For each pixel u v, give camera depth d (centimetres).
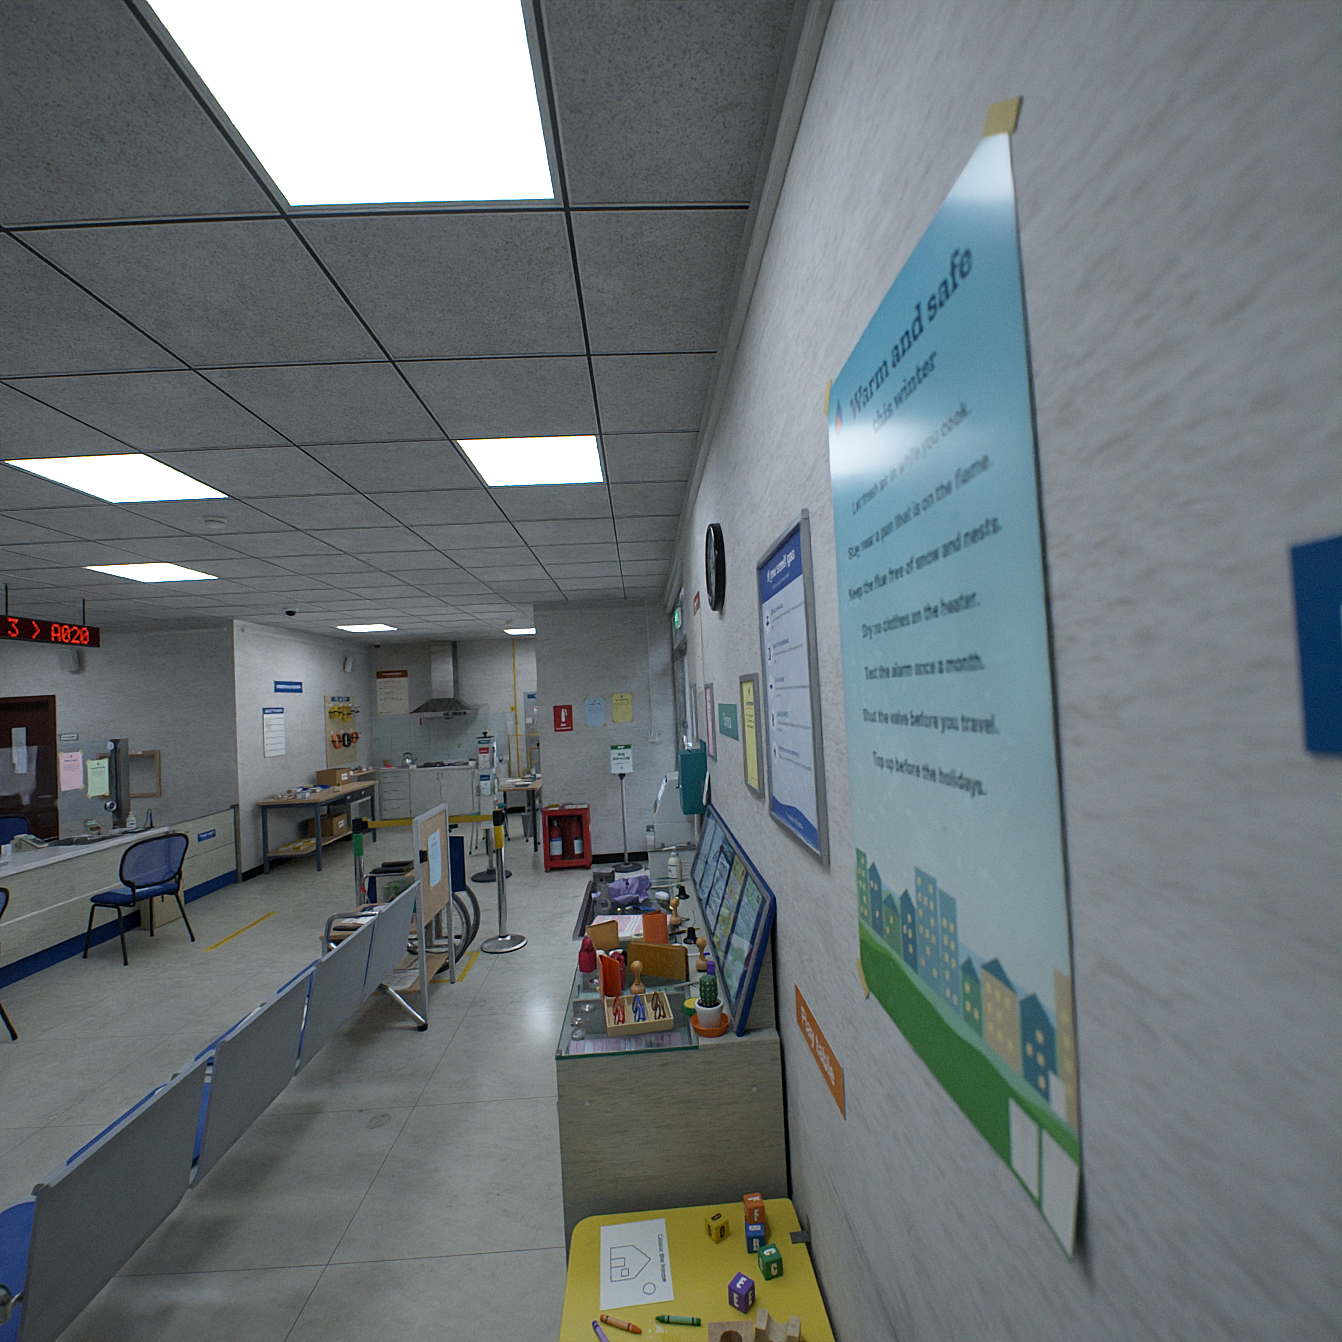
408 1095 281.7
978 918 60.8
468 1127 258.2
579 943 454.4
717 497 231.4
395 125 114.8
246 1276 190.0
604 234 146.0
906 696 75.3
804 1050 136.8
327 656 880.7
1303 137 27.8
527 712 1027.3
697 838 366.7
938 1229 72.7
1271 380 30.3
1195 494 35.0
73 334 169.5
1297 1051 30.4
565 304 171.6
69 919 460.9
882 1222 91.7
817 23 88.7
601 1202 153.4
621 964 188.4
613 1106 154.4
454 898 412.0
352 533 379.8
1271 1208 31.9
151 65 100.0
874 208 76.8
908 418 70.6
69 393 199.8
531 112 114.0
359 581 519.6
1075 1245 47.9
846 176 85.5
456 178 127.8
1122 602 40.9
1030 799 51.5
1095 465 42.6
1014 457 51.3
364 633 860.3
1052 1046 50.0
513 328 181.4
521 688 1030.1
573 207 136.7
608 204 136.5
